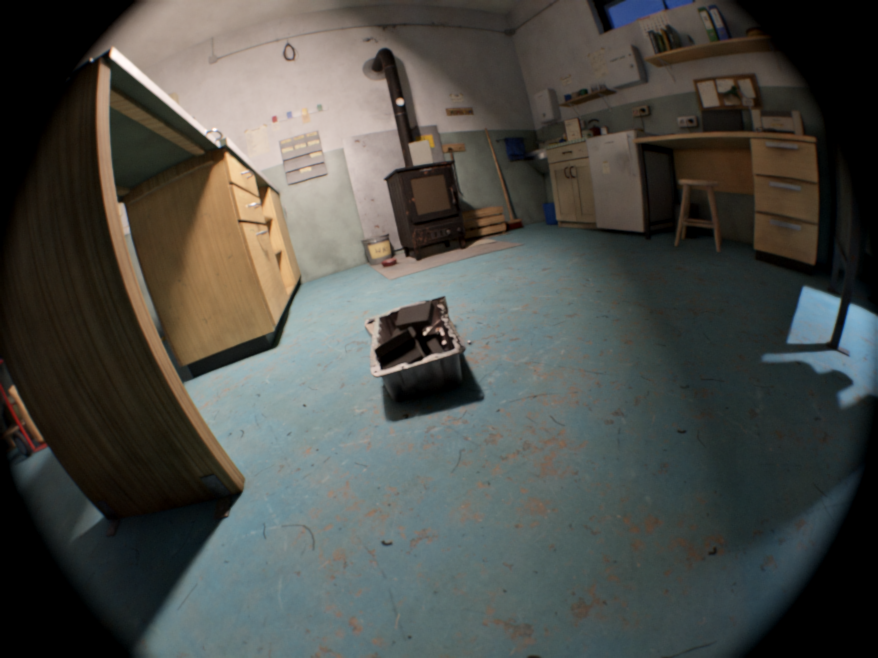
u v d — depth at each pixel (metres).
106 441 0.331
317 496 0.469
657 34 1.057
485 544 0.345
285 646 0.212
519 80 2.764
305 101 2.145
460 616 0.254
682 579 0.201
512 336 0.890
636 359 0.638
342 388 0.809
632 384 0.565
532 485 0.419
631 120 1.900
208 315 1.056
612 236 2.056
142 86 0.279
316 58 1.990
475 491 0.434
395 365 0.701
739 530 0.209
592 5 1.456
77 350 0.273
